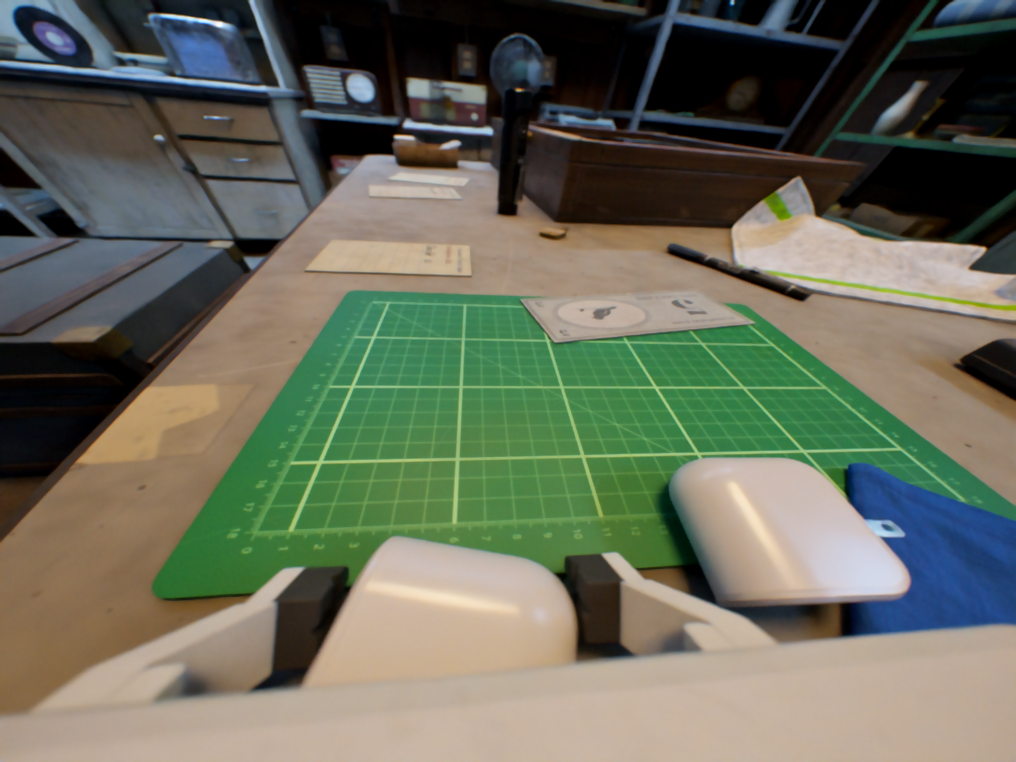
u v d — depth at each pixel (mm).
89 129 1311
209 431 135
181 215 1610
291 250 288
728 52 1857
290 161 1537
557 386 170
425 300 231
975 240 1314
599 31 1645
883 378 205
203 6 1385
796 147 2236
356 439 134
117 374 539
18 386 530
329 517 109
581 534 112
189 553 98
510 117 351
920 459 151
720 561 90
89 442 126
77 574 94
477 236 360
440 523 111
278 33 1456
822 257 356
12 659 79
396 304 224
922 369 218
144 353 563
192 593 90
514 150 375
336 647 64
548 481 126
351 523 108
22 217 1594
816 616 100
